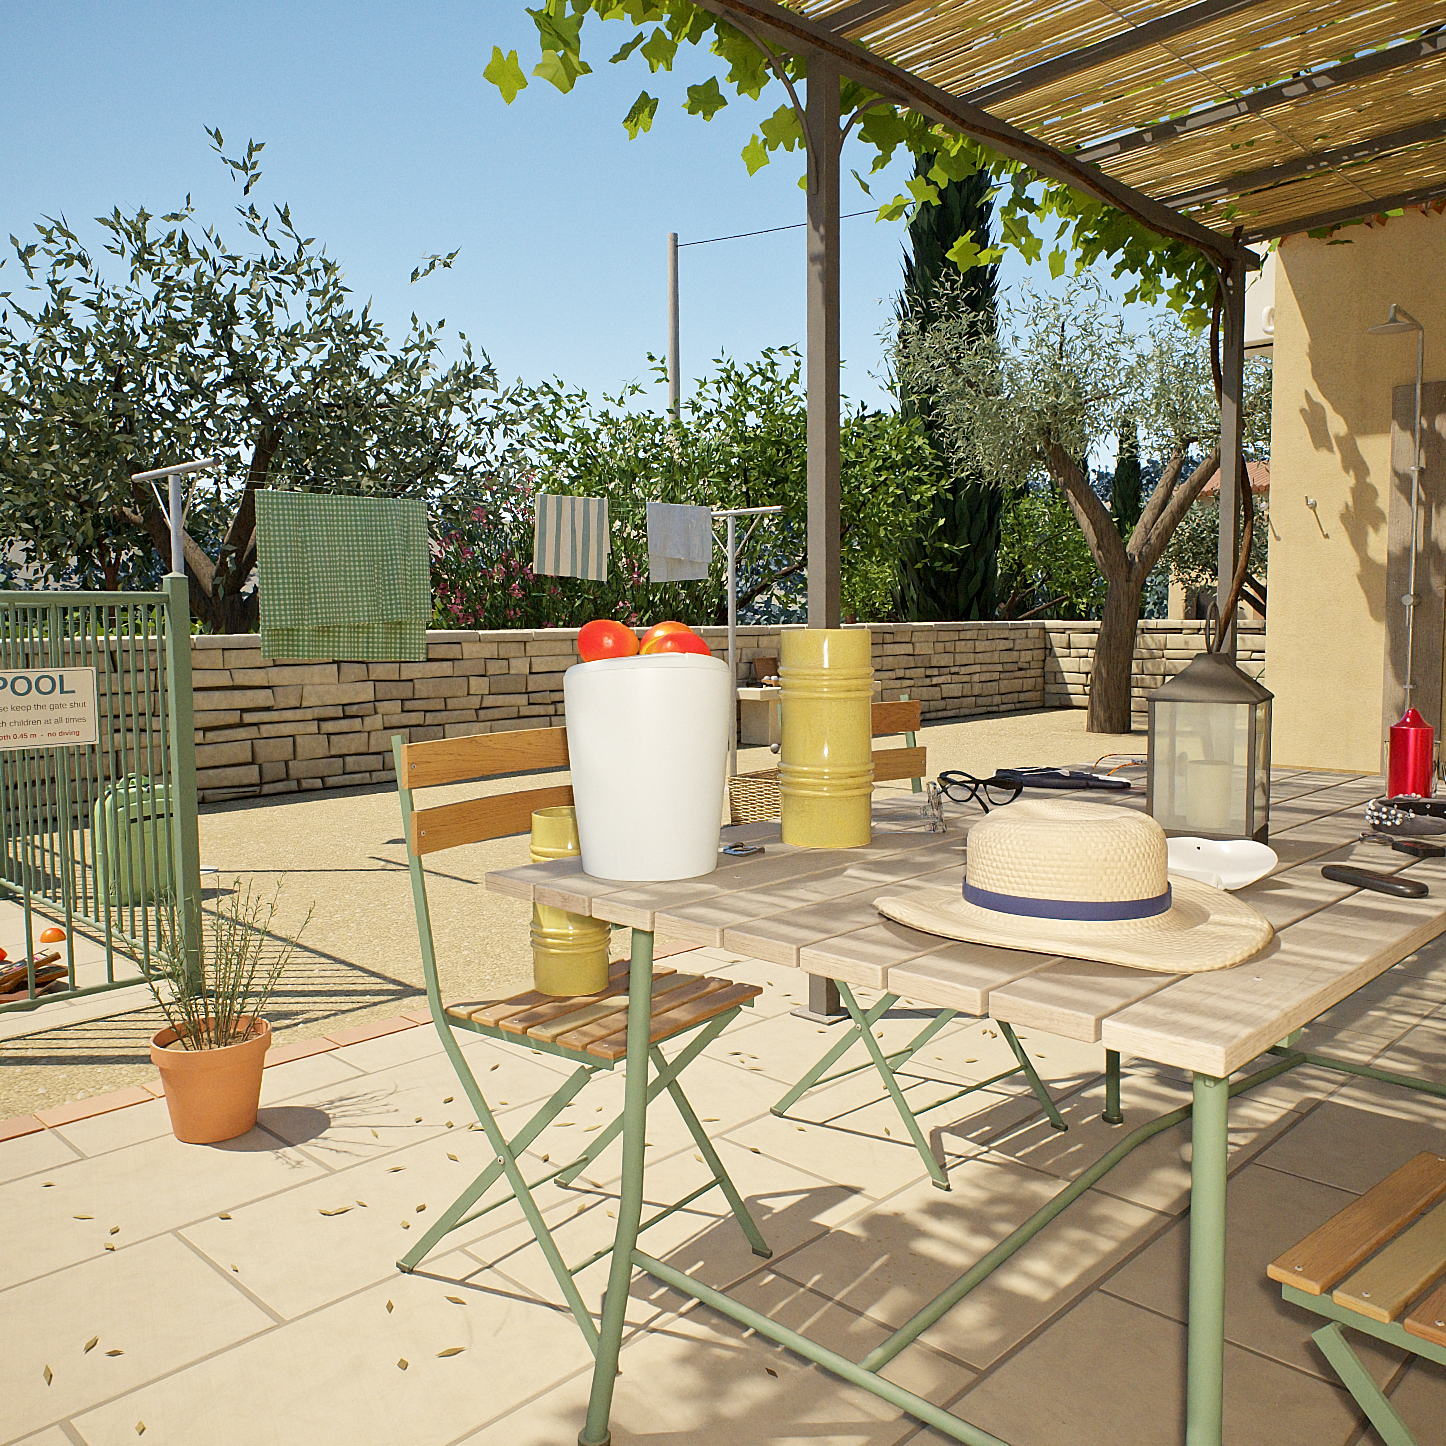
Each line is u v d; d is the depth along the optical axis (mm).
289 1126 2550
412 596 6196
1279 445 5414
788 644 1600
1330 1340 1078
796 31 2829
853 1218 2144
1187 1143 2432
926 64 3335
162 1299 1902
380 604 6070
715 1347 1766
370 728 7758
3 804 4548
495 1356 1749
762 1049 2979
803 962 1117
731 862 1507
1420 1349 1034
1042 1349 1755
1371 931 1160
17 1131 2523
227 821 6409
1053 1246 2042
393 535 6073
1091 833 1104
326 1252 2042
